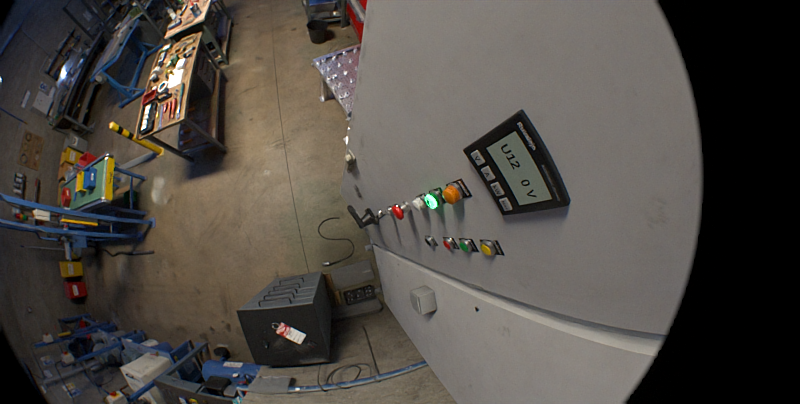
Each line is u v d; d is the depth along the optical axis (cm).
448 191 26.5
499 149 15.6
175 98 122.2
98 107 226.9
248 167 195.3
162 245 174.7
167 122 120.5
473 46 12.7
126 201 179.6
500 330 23.7
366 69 30.3
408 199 46.7
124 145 203.7
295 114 208.3
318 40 225.7
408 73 22.6
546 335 13.0
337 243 179.5
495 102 14.2
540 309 18.0
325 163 196.2
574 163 8.9
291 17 249.4
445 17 13.0
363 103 39.0
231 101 213.5
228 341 153.1
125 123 212.7
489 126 16.3
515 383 14.9
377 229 108.9
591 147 6.9
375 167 55.3
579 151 8.1
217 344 151.2
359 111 43.1
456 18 12.1
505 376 18.2
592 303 7.3
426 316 62.2
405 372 64.7
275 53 230.1
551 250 13.6
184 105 123.4
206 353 146.8
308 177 193.1
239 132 204.1
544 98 9.4
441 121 22.7
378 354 89.3
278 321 87.8
